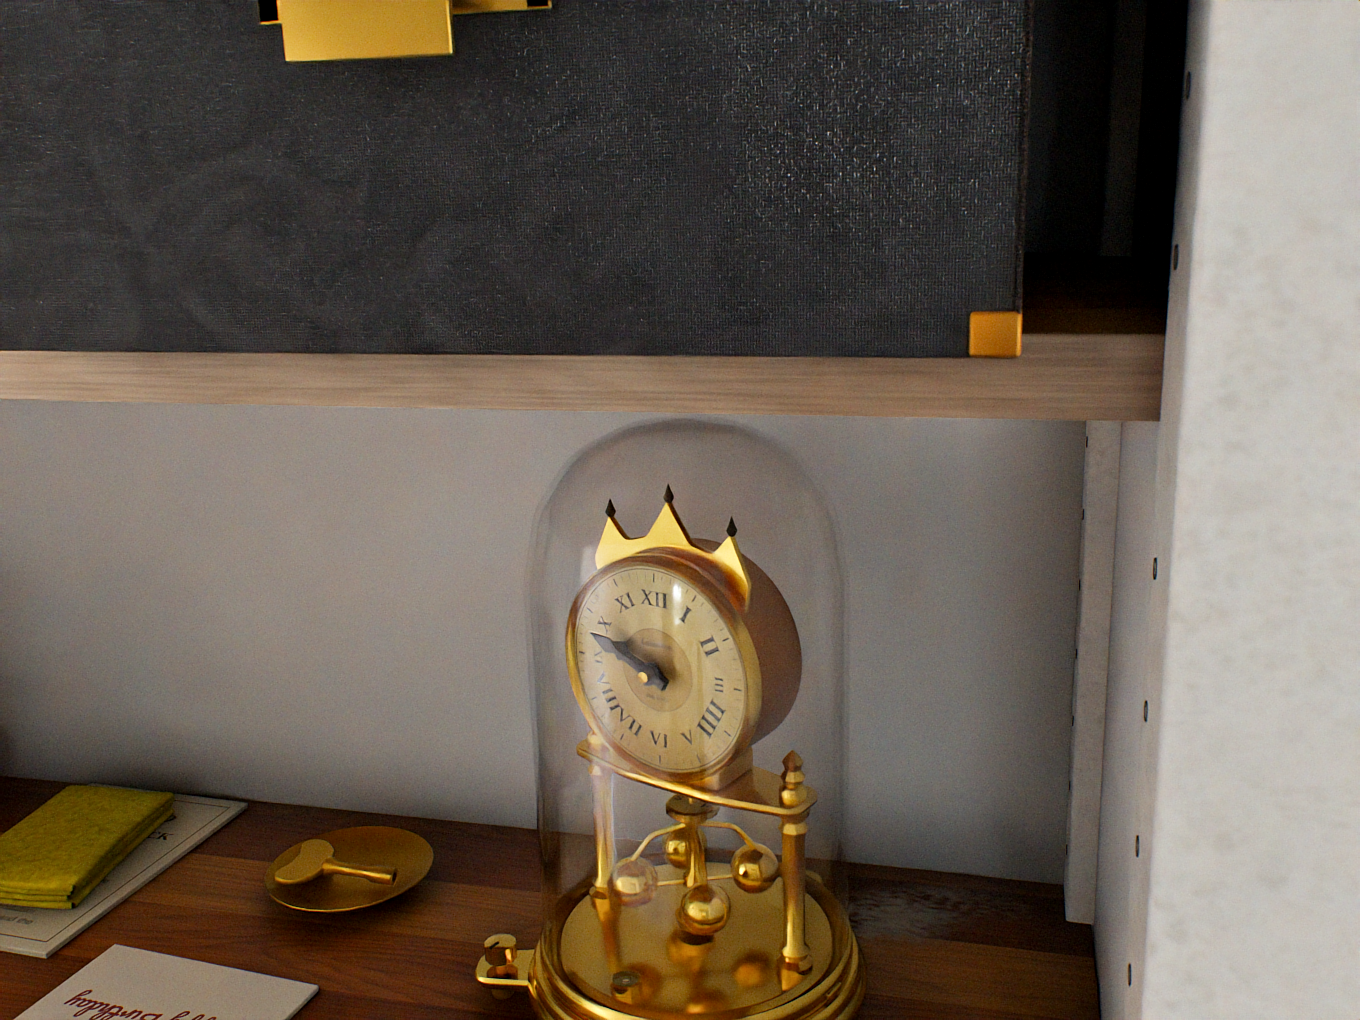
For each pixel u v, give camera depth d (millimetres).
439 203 266
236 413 673
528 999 546
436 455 651
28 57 280
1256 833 255
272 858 667
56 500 715
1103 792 557
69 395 348
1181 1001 267
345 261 274
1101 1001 531
